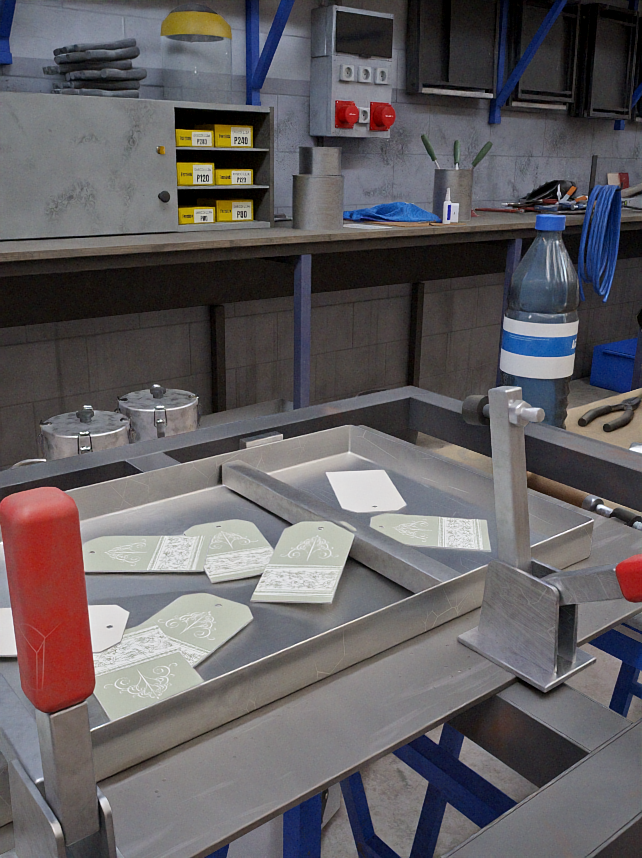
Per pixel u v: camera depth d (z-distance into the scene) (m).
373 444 0.787
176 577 0.573
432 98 3.557
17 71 2.494
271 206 2.776
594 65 3.999
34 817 0.307
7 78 2.481
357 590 0.560
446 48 3.482
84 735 0.291
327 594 0.535
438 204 3.235
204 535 0.627
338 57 3.047
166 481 0.694
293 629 0.513
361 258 3.505
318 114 3.144
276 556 0.583
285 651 0.442
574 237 4.399
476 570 0.531
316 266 3.365
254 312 3.255
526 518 0.482
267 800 0.379
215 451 0.870
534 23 3.737
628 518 0.880
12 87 2.496
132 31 2.680
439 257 3.797
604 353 4.552
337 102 3.085
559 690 0.470
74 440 1.476
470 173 3.196
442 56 3.478
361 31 3.119
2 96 2.149
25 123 2.201
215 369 3.146
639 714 1.910
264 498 0.675
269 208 2.776
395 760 1.751
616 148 4.469
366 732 0.425
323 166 2.924
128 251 2.218
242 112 2.723
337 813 1.608
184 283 3.006
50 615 0.271
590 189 3.413
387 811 1.615
